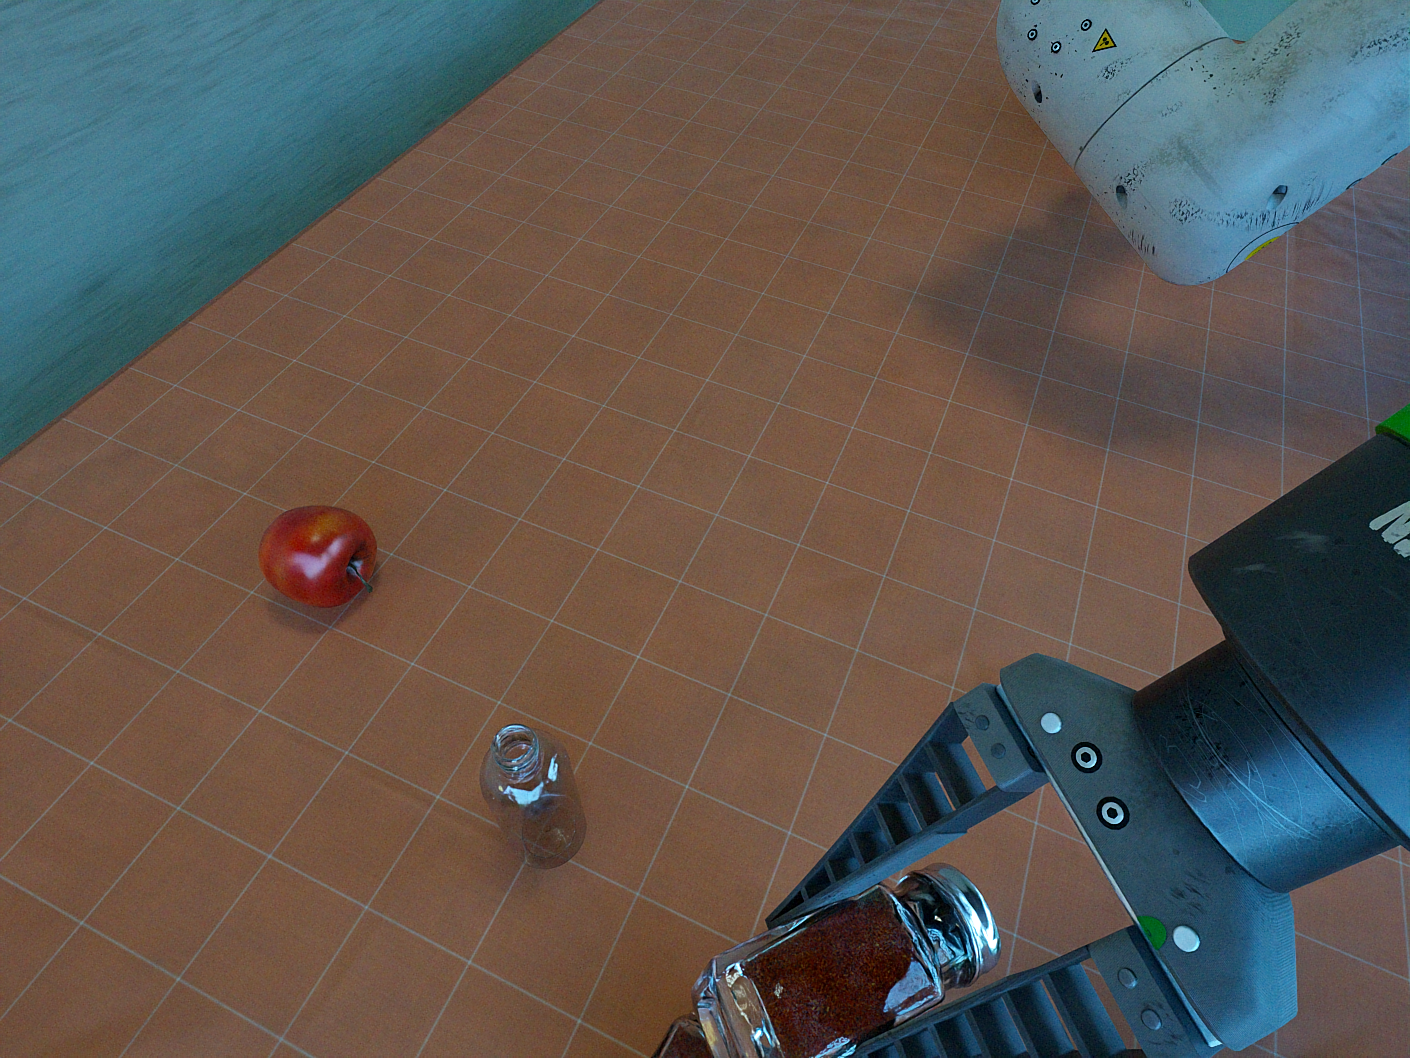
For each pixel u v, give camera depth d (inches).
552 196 32.54
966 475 24.38
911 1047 10.09
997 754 9.83
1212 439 25.58
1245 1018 7.58
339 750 18.77
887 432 25.34
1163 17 19.06
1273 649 6.93
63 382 31.75
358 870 17.24
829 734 19.36
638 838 17.80
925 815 10.46
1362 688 6.44
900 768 10.76
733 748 19.08
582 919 16.80
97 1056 15.21
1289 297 30.01
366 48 39.18
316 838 17.60
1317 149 17.81
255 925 16.57
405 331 27.46
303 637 20.47
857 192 33.39
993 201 33.28
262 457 23.95
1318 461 25.15
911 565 22.35
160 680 19.68
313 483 23.43
